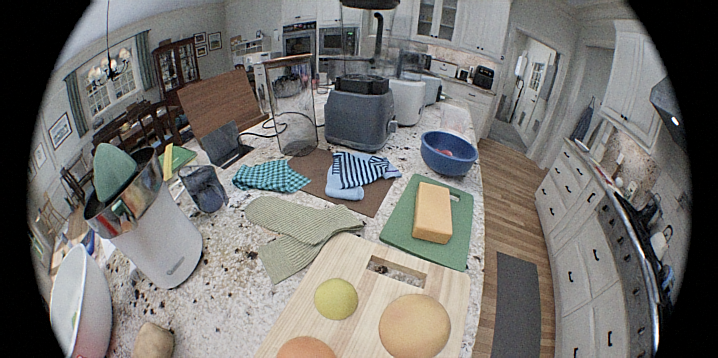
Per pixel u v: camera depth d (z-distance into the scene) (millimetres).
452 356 183
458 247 321
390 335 189
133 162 148
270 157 510
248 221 347
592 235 741
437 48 2464
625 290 277
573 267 856
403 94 620
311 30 2468
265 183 405
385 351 193
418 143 615
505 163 2501
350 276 266
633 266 270
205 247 292
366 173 453
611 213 562
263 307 237
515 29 1638
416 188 432
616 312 289
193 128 504
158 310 184
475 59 2302
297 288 246
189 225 257
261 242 316
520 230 1550
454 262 299
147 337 115
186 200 371
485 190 1964
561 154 1342
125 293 173
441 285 259
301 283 252
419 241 329
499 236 1496
